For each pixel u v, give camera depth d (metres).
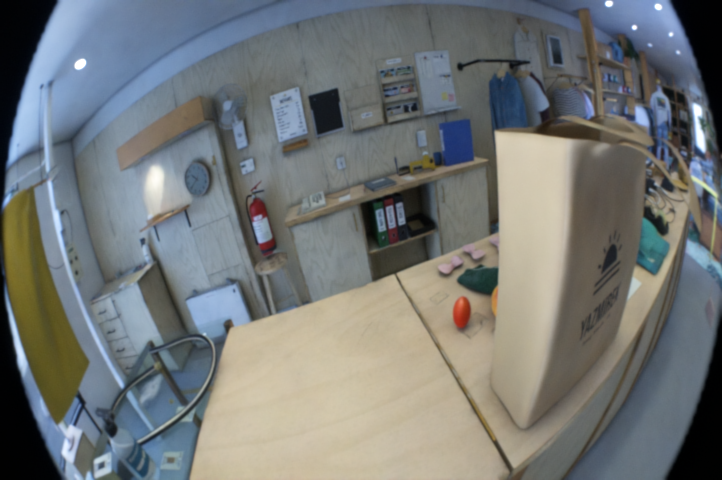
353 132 2.147
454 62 2.139
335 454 0.375
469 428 0.356
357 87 2.047
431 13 1.964
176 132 1.532
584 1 1.616
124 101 1.535
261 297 2.261
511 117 1.996
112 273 1.900
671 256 0.382
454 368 0.474
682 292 0.865
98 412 0.218
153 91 1.612
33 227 0.450
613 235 0.248
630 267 0.285
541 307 0.250
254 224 2.025
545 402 0.301
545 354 0.254
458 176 2.048
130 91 1.532
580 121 0.211
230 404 0.495
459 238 2.211
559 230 0.208
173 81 1.649
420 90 2.158
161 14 1.026
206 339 0.684
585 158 0.184
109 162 1.626
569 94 2.089
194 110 1.528
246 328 0.751
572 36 2.276
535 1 2.072
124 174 1.717
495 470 0.278
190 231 1.953
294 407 0.476
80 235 1.541
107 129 1.531
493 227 2.514
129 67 1.303
